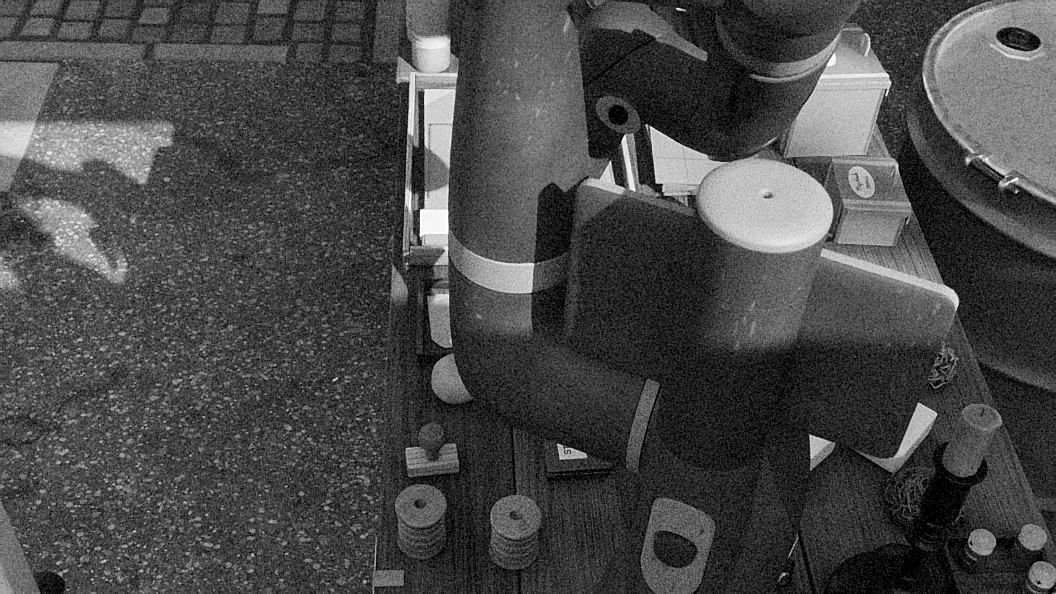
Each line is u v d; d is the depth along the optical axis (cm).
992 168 168.1
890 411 82.6
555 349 95.8
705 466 85.4
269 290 266.2
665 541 90.8
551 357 95.9
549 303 94.1
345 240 279.2
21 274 265.8
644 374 90.2
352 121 312.0
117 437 235.0
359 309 263.4
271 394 244.8
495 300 93.2
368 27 345.7
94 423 237.2
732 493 87.5
